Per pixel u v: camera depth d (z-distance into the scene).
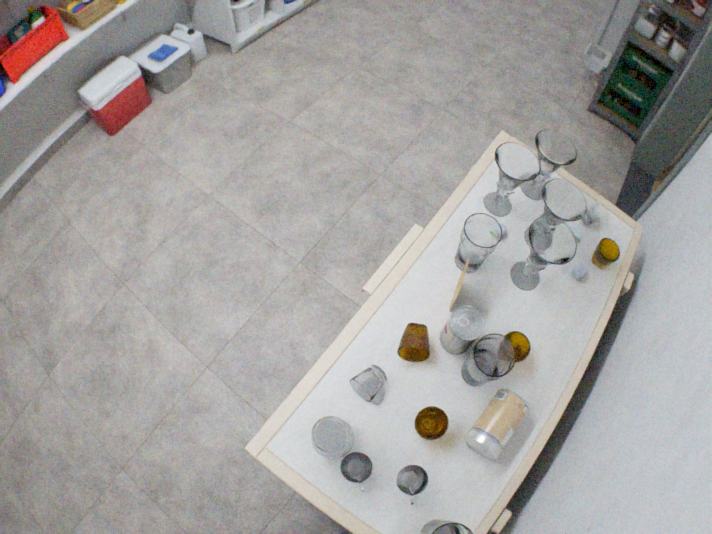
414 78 2.538
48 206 2.159
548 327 0.991
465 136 2.337
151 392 1.742
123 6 1.771
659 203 1.303
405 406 0.919
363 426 0.901
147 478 1.581
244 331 1.868
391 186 2.184
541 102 2.491
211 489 1.579
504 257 1.069
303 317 1.898
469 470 0.857
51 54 1.635
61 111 2.197
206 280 1.967
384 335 0.986
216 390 1.757
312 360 1.819
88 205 2.153
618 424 0.741
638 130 2.302
